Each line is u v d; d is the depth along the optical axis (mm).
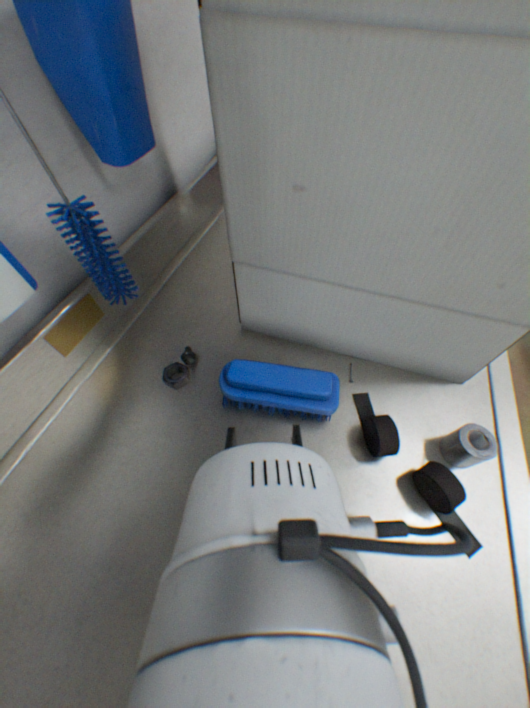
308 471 126
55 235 384
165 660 69
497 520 344
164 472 363
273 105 234
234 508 108
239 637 68
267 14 195
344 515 120
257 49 210
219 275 576
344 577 84
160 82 484
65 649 272
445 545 82
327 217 296
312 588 77
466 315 342
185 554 90
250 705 58
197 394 425
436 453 386
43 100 330
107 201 447
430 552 80
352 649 70
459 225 265
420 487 351
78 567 307
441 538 331
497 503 354
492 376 454
